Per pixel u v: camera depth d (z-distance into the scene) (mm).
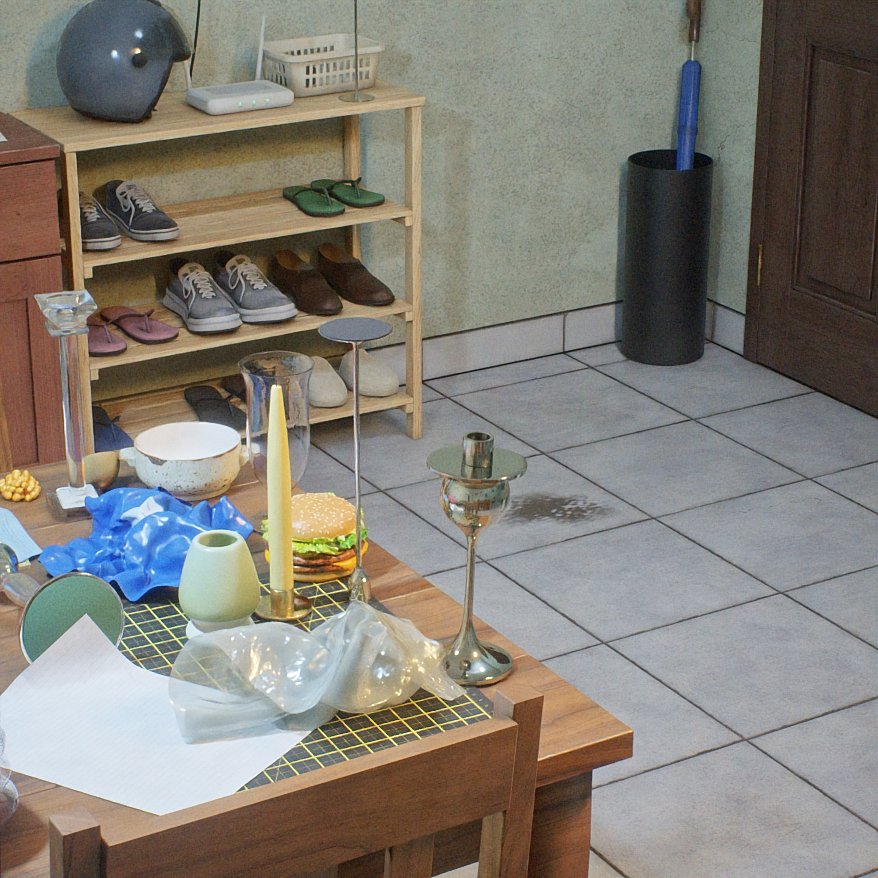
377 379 4692
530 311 5183
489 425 4826
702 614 3951
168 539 2325
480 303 5100
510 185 5036
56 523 2471
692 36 5130
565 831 2065
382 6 4711
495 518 2069
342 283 4670
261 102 4336
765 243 5083
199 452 2618
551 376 5122
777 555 4187
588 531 4291
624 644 3838
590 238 5206
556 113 5038
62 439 4115
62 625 2097
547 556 4181
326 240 4827
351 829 1720
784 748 3499
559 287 5205
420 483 4518
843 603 3992
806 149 4913
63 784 1936
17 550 2387
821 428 4813
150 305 4621
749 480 4535
